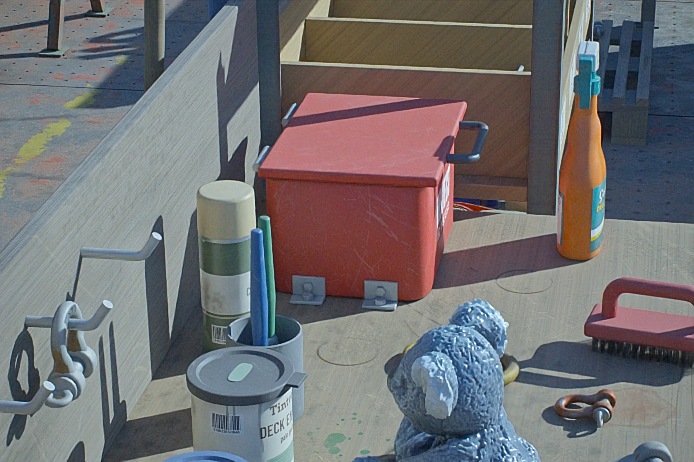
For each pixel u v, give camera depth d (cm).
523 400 185.3
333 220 205.2
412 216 203.4
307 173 202.7
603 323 193.2
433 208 207.3
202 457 157.6
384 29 258.3
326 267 207.8
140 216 182.5
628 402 184.6
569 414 180.7
